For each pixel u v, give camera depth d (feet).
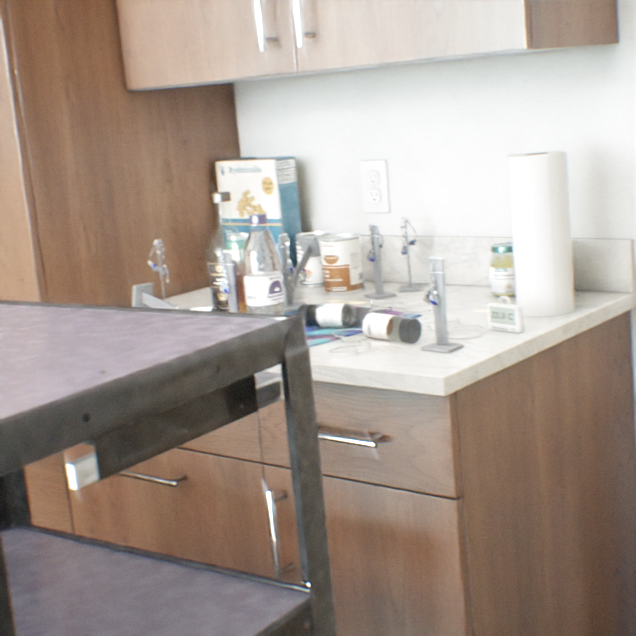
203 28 7.496
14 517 6.433
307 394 4.947
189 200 8.616
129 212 8.180
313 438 4.994
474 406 5.839
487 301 7.239
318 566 5.060
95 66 7.885
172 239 8.505
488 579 6.029
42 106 7.571
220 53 7.446
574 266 7.296
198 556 7.133
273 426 6.479
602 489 6.989
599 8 6.643
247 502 6.746
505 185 7.559
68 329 5.175
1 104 7.472
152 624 5.034
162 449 4.494
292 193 8.458
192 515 7.090
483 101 7.536
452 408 5.695
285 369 5.064
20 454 3.727
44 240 7.637
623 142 6.977
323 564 5.090
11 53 7.376
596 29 6.629
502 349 5.971
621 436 7.152
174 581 5.461
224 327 4.901
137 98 8.182
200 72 7.594
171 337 4.796
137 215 8.237
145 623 5.050
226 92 8.853
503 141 7.501
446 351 5.994
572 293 6.716
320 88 8.375
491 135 7.549
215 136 8.787
